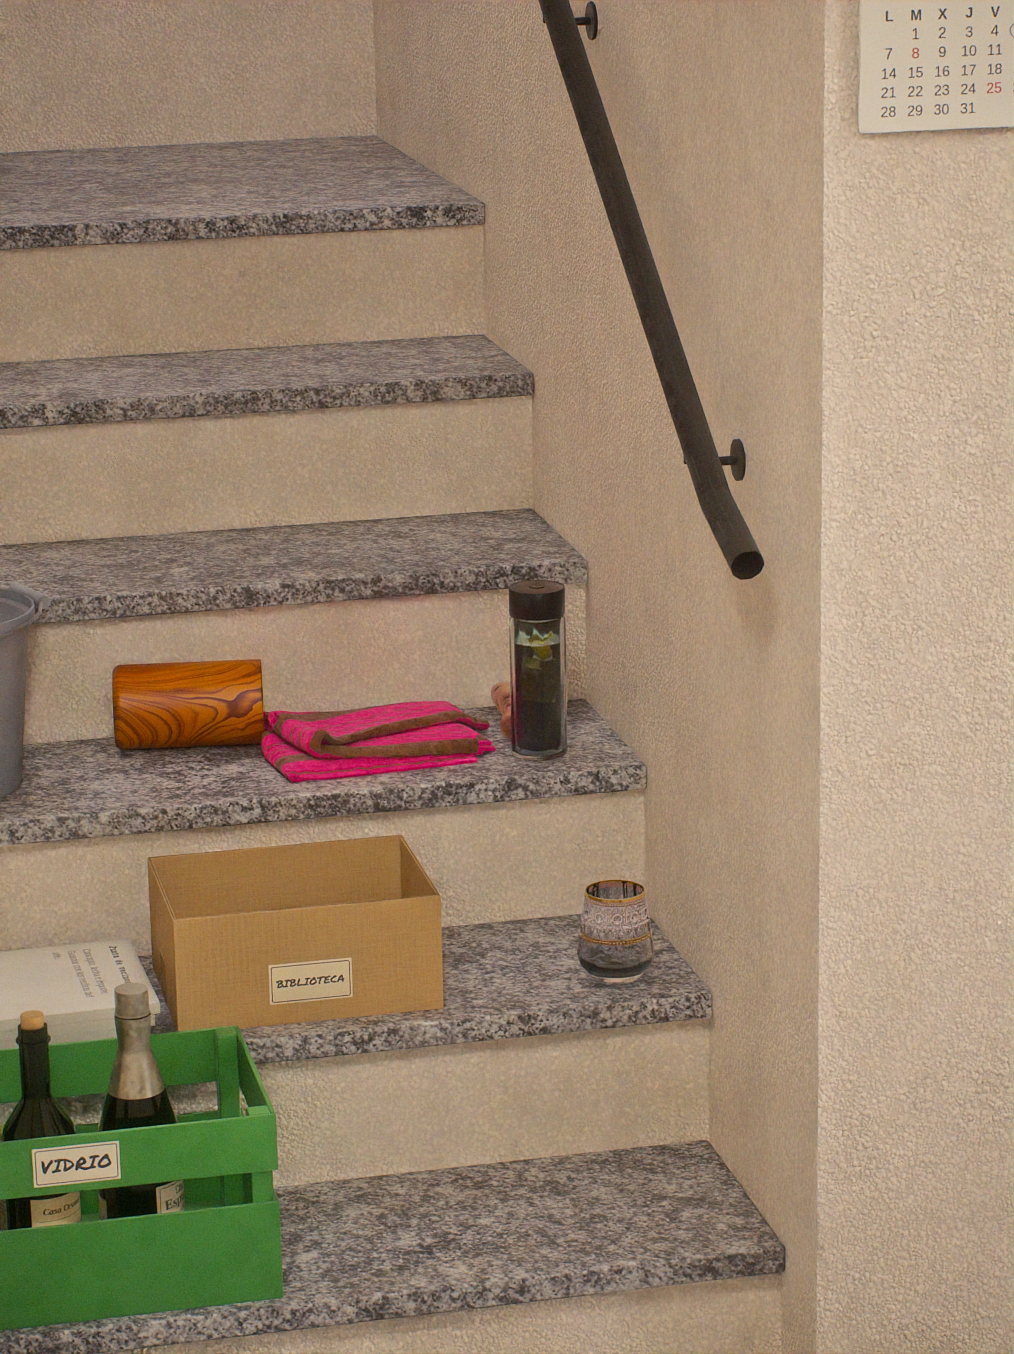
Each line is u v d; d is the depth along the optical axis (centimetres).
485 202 464.6
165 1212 350.8
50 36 521.7
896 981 345.4
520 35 437.1
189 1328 349.2
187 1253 348.8
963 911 345.0
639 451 395.6
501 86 449.8
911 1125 350.0
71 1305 347.4
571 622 427.0
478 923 405.4
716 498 343.5
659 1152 385.6
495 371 445.0
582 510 424.6
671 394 353.9
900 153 323.1
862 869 341.4
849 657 335.2
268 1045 372.3
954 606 336.2
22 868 391.4
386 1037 375.1
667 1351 364.2
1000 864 344.6
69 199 474.3
